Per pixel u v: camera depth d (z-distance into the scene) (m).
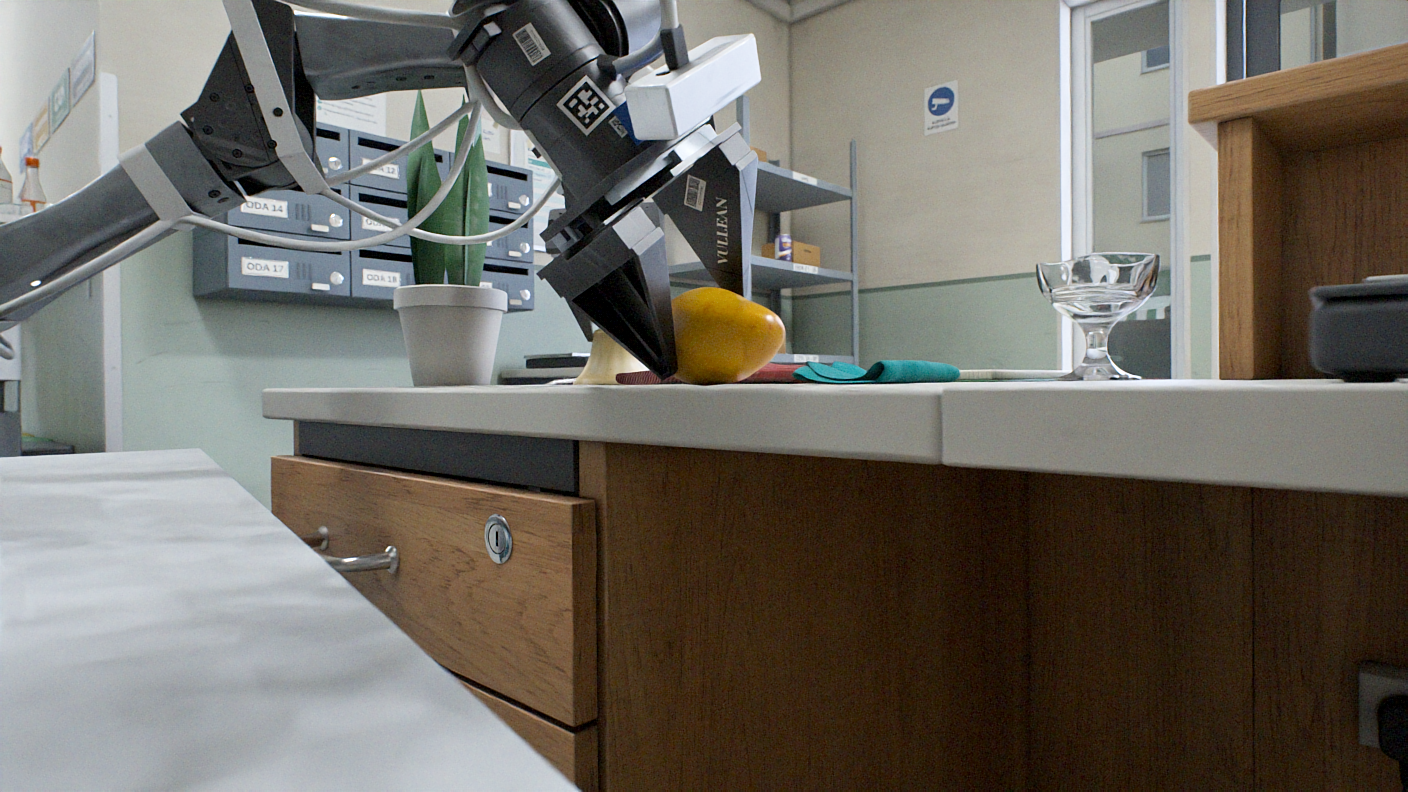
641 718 0.481
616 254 0.395
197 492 0.487
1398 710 0.665
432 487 0.553
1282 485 0.224
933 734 0.760
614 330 0.447
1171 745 0.841
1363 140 0.722
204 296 1.966
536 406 0.468
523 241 2.390
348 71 0.594
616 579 0.467
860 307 3.575
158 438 1.934
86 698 0.165
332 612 0.226
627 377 0.650
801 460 0.603
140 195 0.556
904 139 3.416
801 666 0.602
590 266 0.410
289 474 0.735
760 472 0.566
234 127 0.565
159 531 0.356
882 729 0.690
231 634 0.207
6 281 0.536
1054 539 0.921
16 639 0.205
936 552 0.765
